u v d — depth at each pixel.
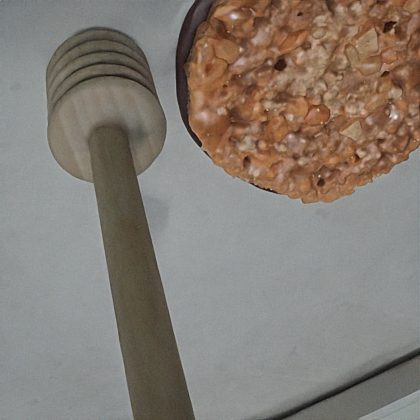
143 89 0.132
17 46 0.149
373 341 0.212
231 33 0.147
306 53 0.152
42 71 0.152
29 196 0.167
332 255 0.192
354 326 0.207
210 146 0.159
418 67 0.159
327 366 0.214
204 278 0.188
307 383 0.216
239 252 0.186
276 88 0.155
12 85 0.153
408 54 0.156
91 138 0.130
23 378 0.196
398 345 0.215
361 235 0.190
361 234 0.190
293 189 0.168
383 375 0.214
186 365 0.203
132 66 0.141
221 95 0.154
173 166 0.170
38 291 0.182
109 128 0.130
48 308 0.185
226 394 0.212
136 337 0.090
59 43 0.150
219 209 0.178
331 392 0.220
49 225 0.172
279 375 0.212
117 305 0.096
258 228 0.183
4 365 0.192
